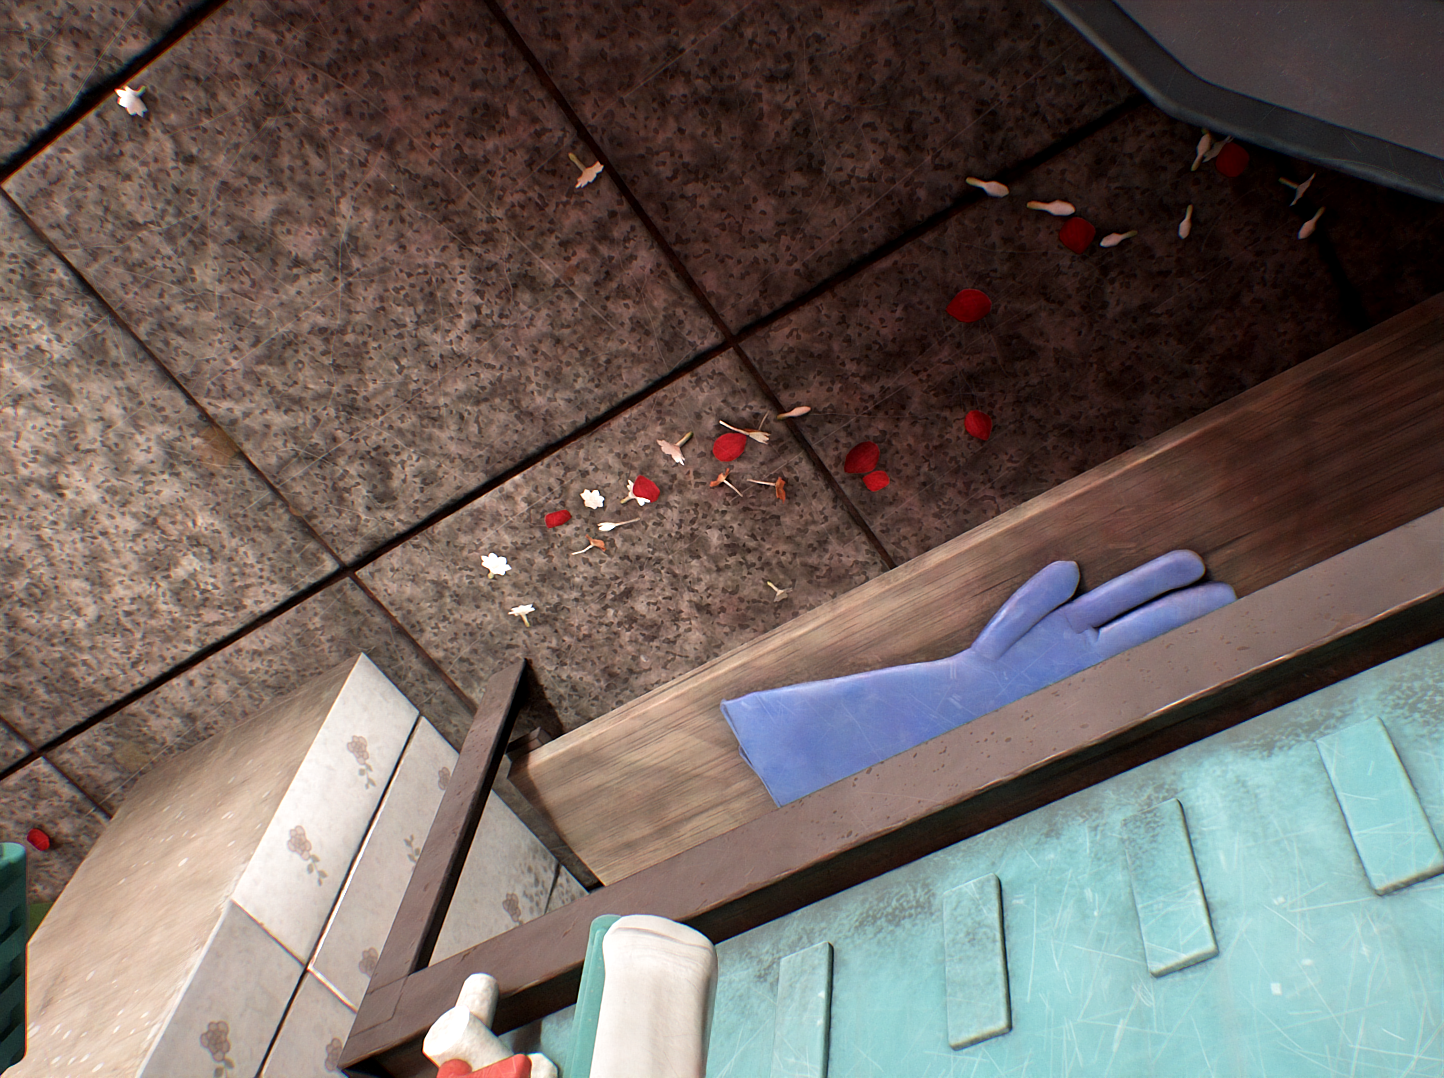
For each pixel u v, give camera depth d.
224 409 0.877
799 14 0.731
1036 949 0.530
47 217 0.822
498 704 0.918
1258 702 0.560
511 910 0.969
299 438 0.882
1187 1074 0.451
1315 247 0.771
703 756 0.893
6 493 0.921
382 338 0.843
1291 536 0.781
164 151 0.796
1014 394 0.828
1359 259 0.771
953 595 0.818
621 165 0.779
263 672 0.978
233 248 0.822
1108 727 0.557
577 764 0.905
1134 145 0.751
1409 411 0.738
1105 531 0.789
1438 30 0.468
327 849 0.847
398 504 0.901
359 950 0.831
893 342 0.818
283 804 0.834
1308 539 0.781
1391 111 0.482
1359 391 0.735
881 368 0.827
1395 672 0.533
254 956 0.763
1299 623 0.539
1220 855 0.513
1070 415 0.832
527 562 0.915
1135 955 0.500
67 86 0.782
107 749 1.026
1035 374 0.821
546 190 0.789
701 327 0.823
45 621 0.972
